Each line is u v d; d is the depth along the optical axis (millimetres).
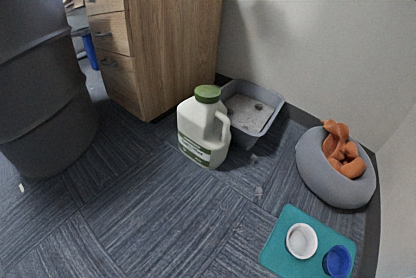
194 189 641
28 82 372
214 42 915
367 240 420
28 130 429
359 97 629
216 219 559
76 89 606
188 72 882
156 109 832
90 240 458
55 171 615
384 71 466
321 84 751
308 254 416
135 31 510
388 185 460
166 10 552
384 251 297
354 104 667
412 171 332
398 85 437
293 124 965
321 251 448
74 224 486
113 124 884
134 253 453
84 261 401
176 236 509
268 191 642
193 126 586
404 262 185
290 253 457
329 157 672
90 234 473
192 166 718
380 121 589
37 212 479
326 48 627
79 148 693
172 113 970
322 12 533
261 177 690
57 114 526
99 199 574
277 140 856
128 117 931
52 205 518
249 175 696
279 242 491
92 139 778
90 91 1153
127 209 561
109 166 688
